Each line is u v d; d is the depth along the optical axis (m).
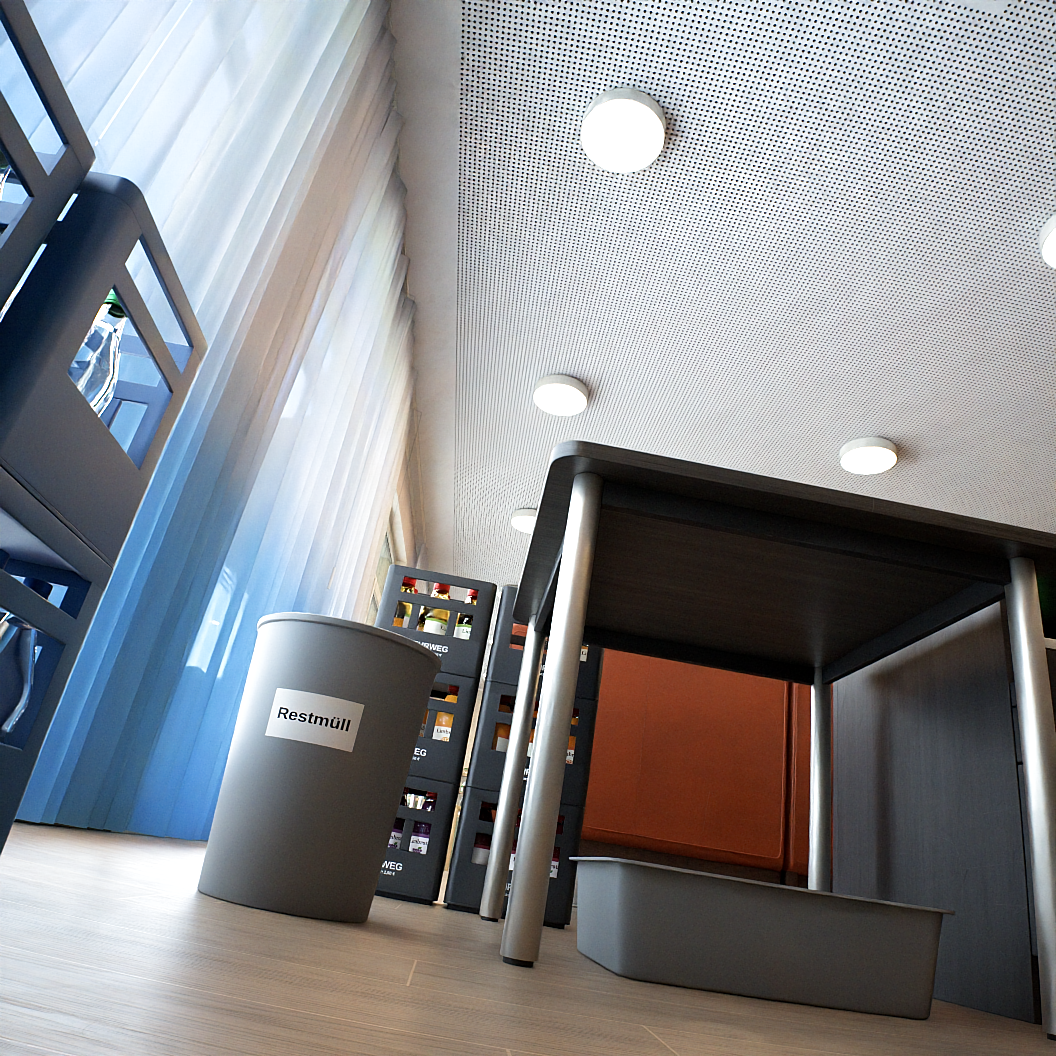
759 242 3.859
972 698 1.460
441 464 6.622
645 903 0.998
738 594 1.565
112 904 0.756
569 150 3.556
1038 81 2.852
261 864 1.015
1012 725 1.329
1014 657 1.170
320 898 1.022
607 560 1.518
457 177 3.808
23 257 0.660
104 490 0.816
